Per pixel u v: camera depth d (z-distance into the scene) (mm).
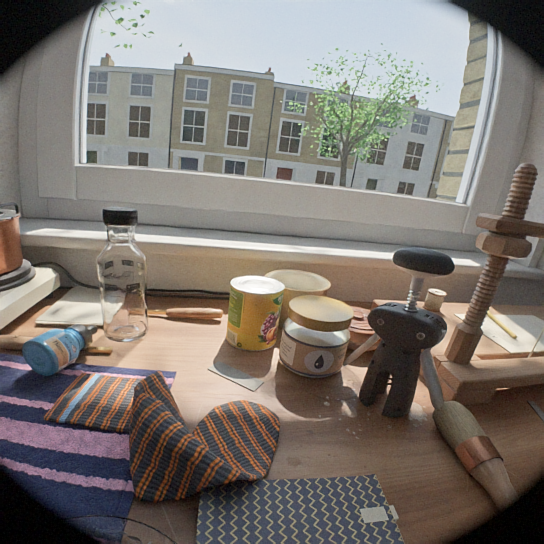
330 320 346
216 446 259
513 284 719
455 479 243
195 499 211
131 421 238
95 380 315
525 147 712
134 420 235
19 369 315
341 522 185
